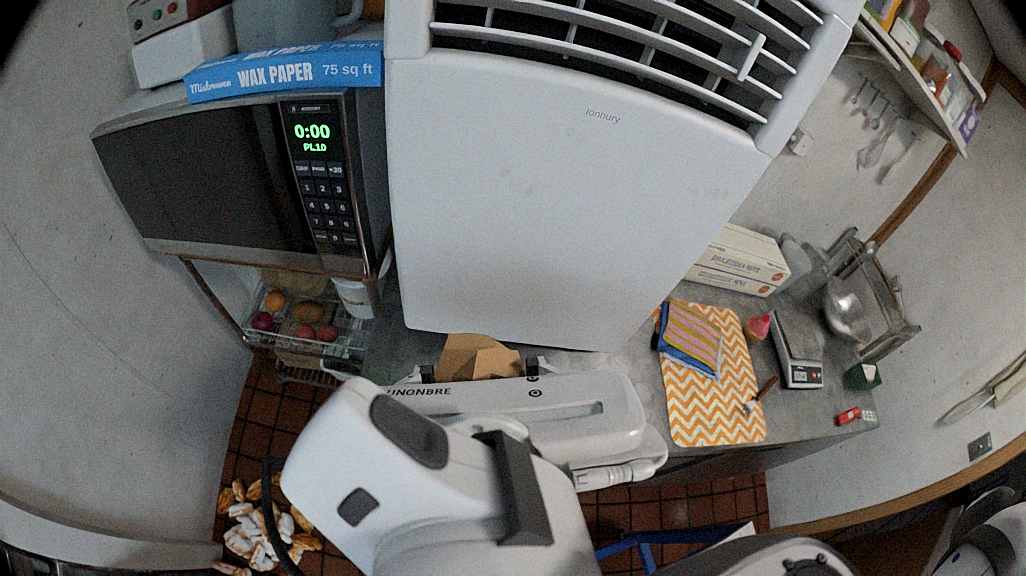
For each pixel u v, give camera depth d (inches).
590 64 11.91
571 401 8.16
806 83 8.04
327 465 4.03
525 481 4.41
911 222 31.59
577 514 4.82
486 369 10.50
